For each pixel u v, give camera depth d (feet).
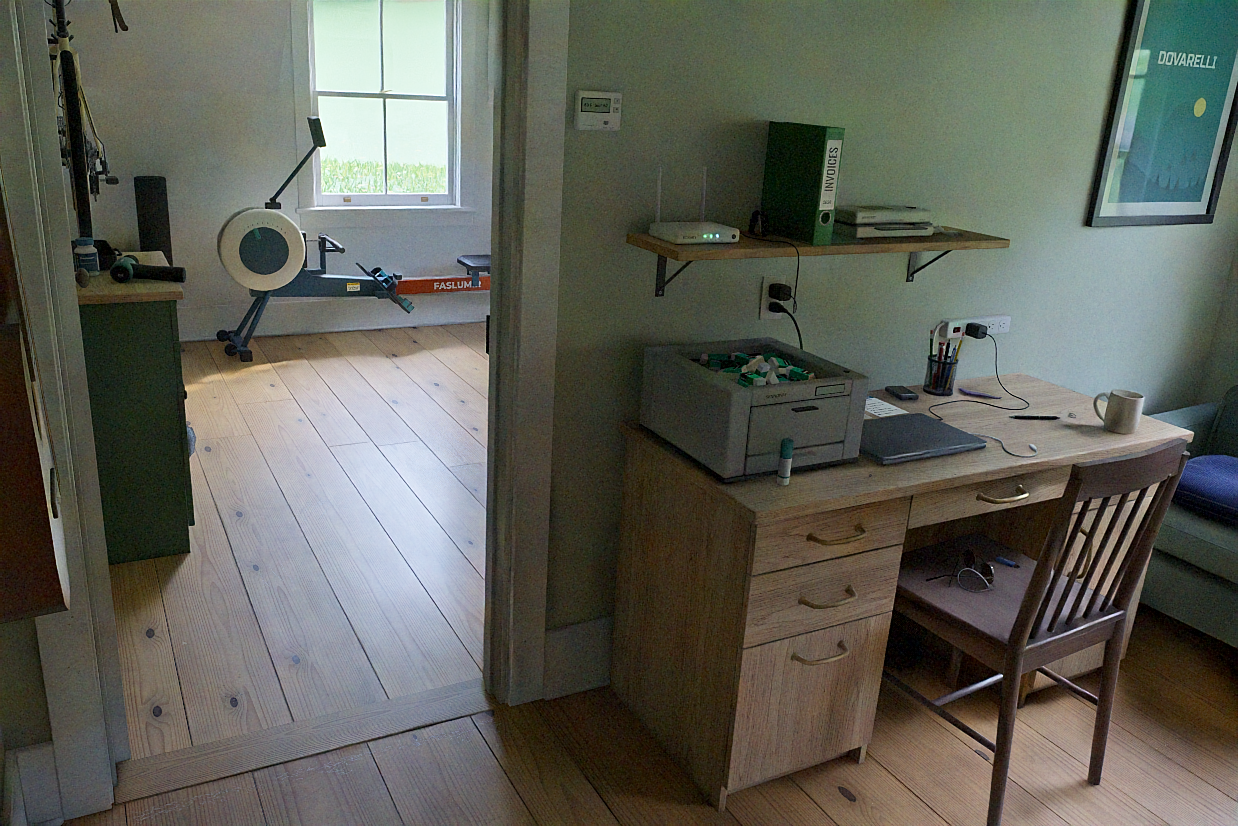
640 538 7.942
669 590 7.616
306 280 17.846
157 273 9.939
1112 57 9.413
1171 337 11.217
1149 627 10.254
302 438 13.934
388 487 12.514
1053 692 9.037
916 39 8.280
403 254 19.620
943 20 8.350
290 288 17.759
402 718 8.135
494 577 8.176
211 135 17.377
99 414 9.769
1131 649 9.822
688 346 7.631
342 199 18.905
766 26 7.584
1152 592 9.668
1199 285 11.161
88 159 11.850
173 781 7.289
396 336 19.314
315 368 17.060
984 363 9.899
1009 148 9.155
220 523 11.305
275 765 7.529
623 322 7.802
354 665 8.822
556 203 7.160
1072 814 7.512
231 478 12.504
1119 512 6.754
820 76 7.951
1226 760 8.238
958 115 8.748
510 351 7.423
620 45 7.083
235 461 13.026
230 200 17.844
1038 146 9.321
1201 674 9.463
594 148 7.234
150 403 9.959
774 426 6.819
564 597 8.364
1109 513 8.359
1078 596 7.087
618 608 8.416
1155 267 10.694
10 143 5.524
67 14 14.986
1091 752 7.830
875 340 9.115
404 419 14.902
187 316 18.050
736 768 7.160
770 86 7.764
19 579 4.873
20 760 6.601
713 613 7.091
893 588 7.356
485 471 13.181
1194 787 7.890
